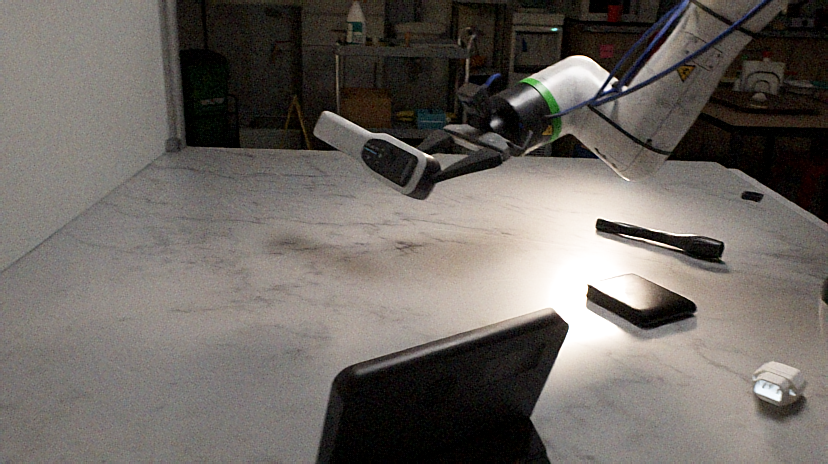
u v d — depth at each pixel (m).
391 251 1.138
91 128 1.293
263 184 1.468
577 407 0.742
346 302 0.959
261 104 4.830
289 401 0.736
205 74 4.367
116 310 0.917
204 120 4.453
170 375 0.776
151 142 1.599
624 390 0.775
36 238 1.111
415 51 3.065
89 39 1.275
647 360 0.837
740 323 0.935
